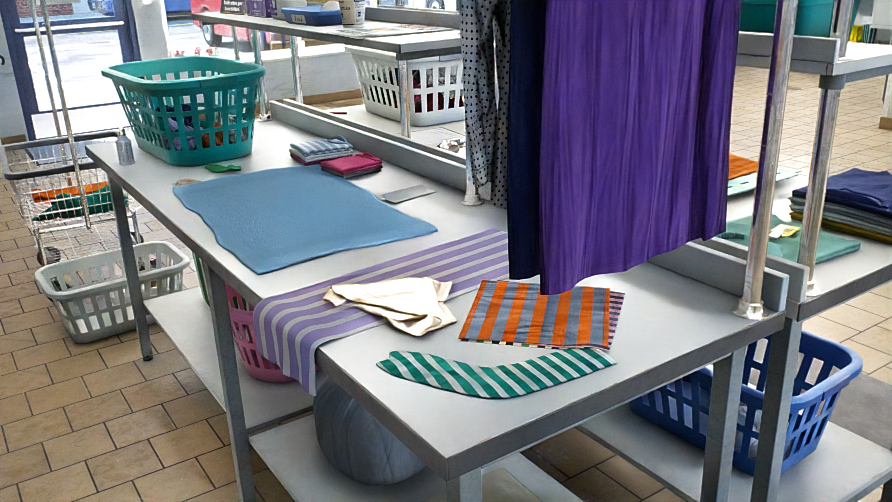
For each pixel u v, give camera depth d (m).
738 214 1.952
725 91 1.297
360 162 2.417
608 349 1.313
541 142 1.109
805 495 1.941
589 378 1.239
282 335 1.449
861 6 12.016
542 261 1.173
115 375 3.119
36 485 2.479
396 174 2.404
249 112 2.621
